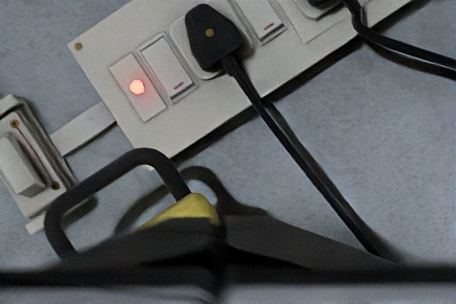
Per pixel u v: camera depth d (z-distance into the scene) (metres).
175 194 0.548
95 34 0.618
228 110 0.616
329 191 0.645
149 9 0.617
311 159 0.645
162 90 0.617
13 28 0.650
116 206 0.650
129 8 0.617
